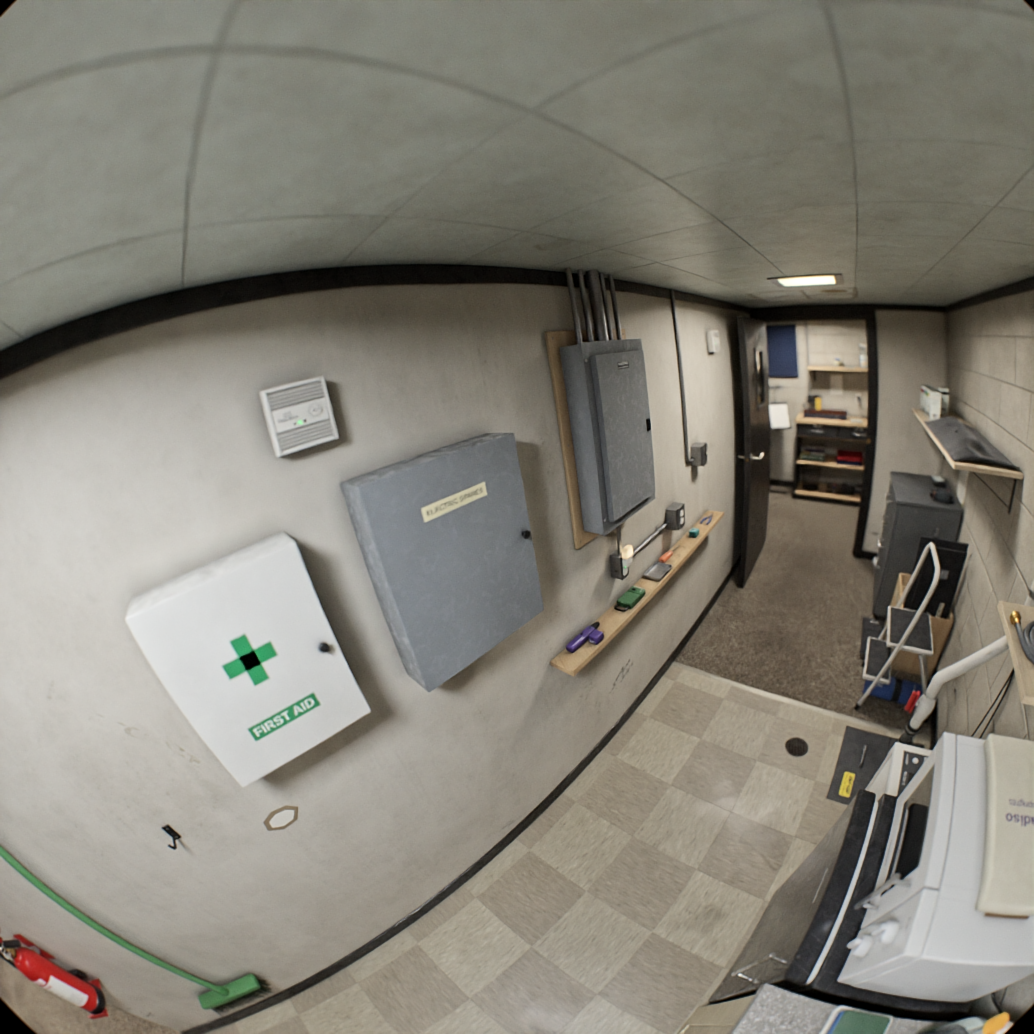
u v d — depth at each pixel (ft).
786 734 4.996
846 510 11.320
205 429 1.841
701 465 6.401
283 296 2.015
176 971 1.116
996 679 2.293
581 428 3.930
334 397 2.380
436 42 0.564
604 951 2.759
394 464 2.717
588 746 5.421
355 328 2.393
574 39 0.600
